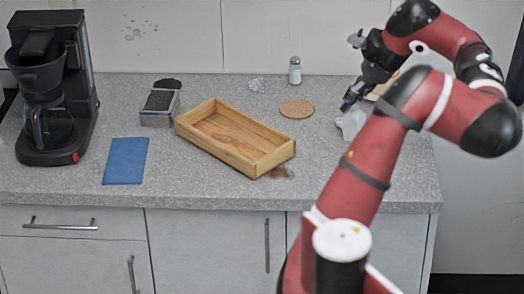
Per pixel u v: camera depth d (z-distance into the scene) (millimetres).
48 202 2074
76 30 2089
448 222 2803
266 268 2149
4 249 2234
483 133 1387
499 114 1393
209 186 2064
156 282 2265
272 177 2088
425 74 1389
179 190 2053
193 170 2120
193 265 2219
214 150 2148
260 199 2023
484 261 2895
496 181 2692
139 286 2279
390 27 1777
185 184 2073
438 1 2343
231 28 2436
